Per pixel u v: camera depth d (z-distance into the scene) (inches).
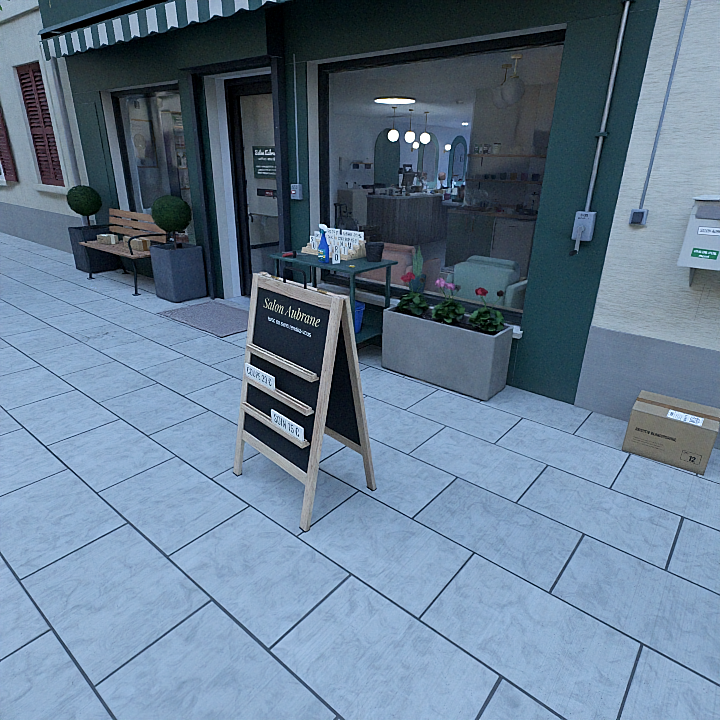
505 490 92.47
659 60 95.89
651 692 57.85
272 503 87.74
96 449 102.88
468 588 71.10
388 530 81.86
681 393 108.95
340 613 66.79
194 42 168.46
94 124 240.83
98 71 225.61
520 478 96.10
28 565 73.81
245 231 207.54
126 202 252.36
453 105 308.24
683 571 75.09
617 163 104.78
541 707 55.99
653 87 97.62
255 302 86.48
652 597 70.47
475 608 67.95
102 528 81.26
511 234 227.47
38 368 141.21
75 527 81.38
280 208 169.74
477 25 115.05
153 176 281.05
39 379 134.34
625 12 95.99
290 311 80.03
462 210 239.71
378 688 57.49
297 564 74.71
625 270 109.78
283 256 147.37
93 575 72.12
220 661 60.24
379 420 116.51
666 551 78.87
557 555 77.49
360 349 160.25
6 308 194.89
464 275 155.26
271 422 83.38
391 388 133.20
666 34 94.18
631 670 60.32
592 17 100.56
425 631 64.53
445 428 113.56
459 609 67.74
